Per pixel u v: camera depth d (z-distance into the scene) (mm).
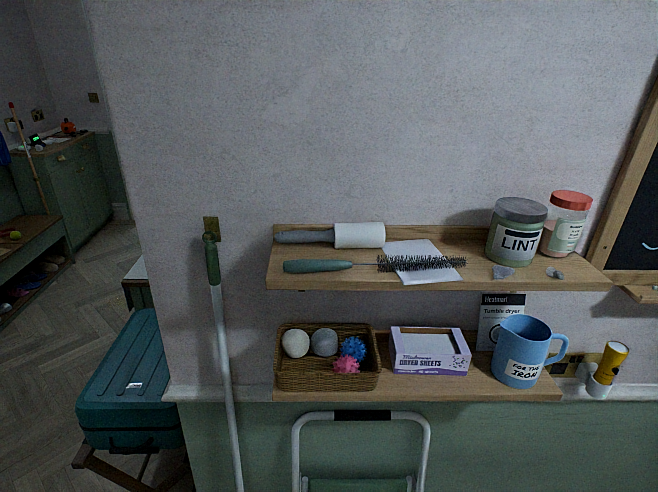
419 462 1237
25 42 3333
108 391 1341
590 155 777
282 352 930
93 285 3153
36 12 3353
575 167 788
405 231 834
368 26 663
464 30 669
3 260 2618
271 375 1045
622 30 674
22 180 3174
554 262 768
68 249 3365
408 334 936
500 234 734
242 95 711
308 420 1100
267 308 940
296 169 778
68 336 2626
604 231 831
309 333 951
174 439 1356
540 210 712
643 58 695
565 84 713
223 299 925
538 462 1248
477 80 707
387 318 961
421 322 969
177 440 1364
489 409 1126
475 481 1291
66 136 3574
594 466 1263
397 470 1255
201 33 663
